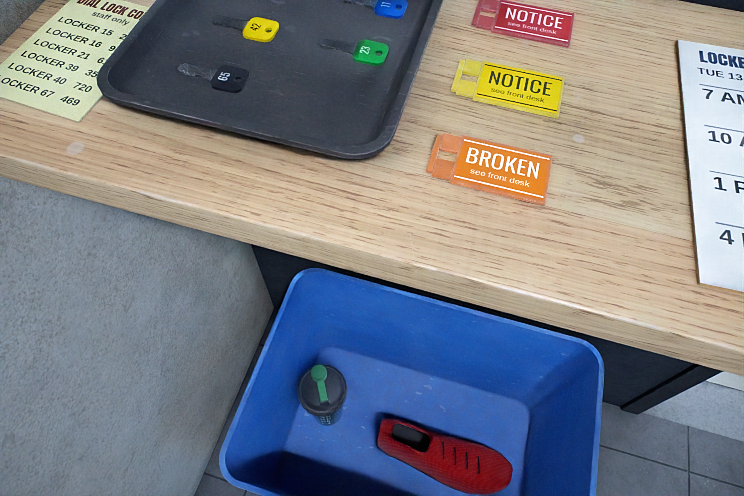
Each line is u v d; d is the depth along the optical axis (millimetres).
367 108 349
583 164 332
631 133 346
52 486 611
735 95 361
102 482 718
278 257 1052
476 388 1203
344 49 375
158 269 719
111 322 642
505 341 986
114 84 339
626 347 947
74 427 624
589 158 335
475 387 1203
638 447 1149
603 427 1170
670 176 328
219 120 317
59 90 357
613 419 1179
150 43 367
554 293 285
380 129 332
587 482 809
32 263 493
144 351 738
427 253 297
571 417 946
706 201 315
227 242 923
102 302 615
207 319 924
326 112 347
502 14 404
